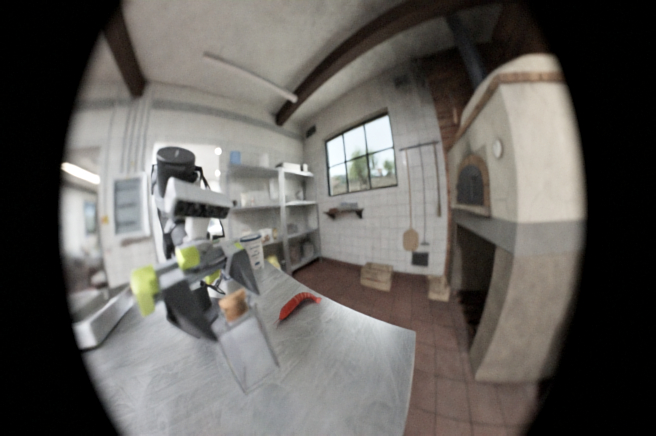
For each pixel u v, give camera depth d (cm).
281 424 6.8
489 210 39.4
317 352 16.4
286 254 210.5
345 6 68.9
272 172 205.4
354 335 18.7
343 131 236.2
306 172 267.6
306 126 294.5
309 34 99.1
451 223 114.0
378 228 195.3
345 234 243.0
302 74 157.3
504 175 24.5
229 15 51.3
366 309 130.1
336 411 8.3
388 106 158.5
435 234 132.6
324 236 283.0
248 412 7.1
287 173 227.7
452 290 101.9
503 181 25.7
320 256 284.9
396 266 176.4
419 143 129.9
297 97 181.2
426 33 70.7
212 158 253.9
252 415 7.0
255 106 198.1
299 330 21.0
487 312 31.3
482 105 30.2
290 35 96.4
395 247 176.6
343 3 66.0
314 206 297.4
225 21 54.4
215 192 13.1
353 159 228.7
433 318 85.4
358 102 193.0
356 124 214.3
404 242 159.9
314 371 13.4
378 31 79.3
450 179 110.4
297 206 292.8
